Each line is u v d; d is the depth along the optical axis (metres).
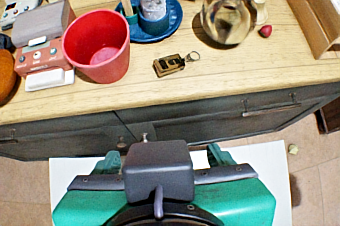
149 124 0.577
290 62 0.405
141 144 0.125
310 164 1.093
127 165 0.098
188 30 0.430
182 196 0.098
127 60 0.360
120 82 0.396
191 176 0.097
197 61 0.407
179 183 0.097
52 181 0.453
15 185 1.076
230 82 0.392
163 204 0.087
